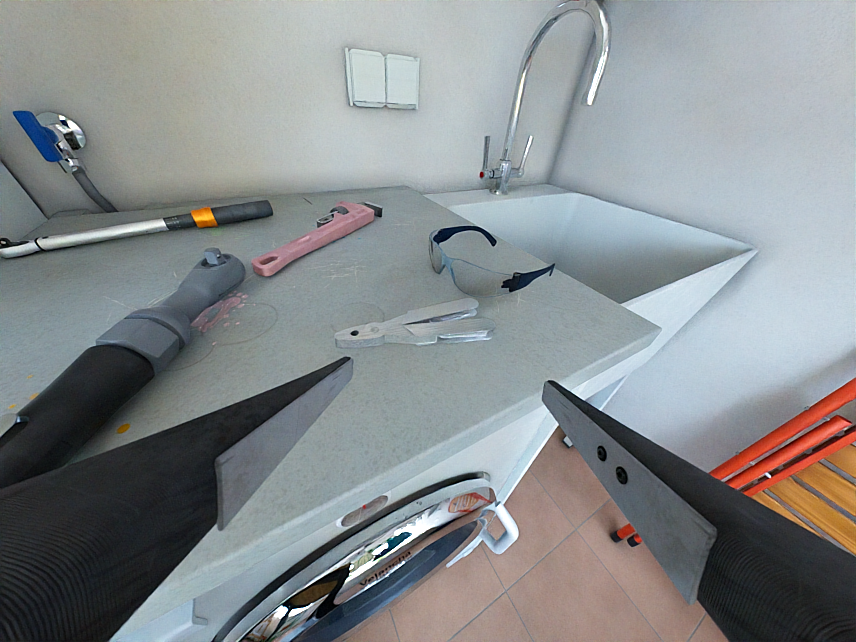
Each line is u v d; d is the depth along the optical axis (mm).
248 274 317
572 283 340
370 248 389
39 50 353
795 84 465
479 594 738
